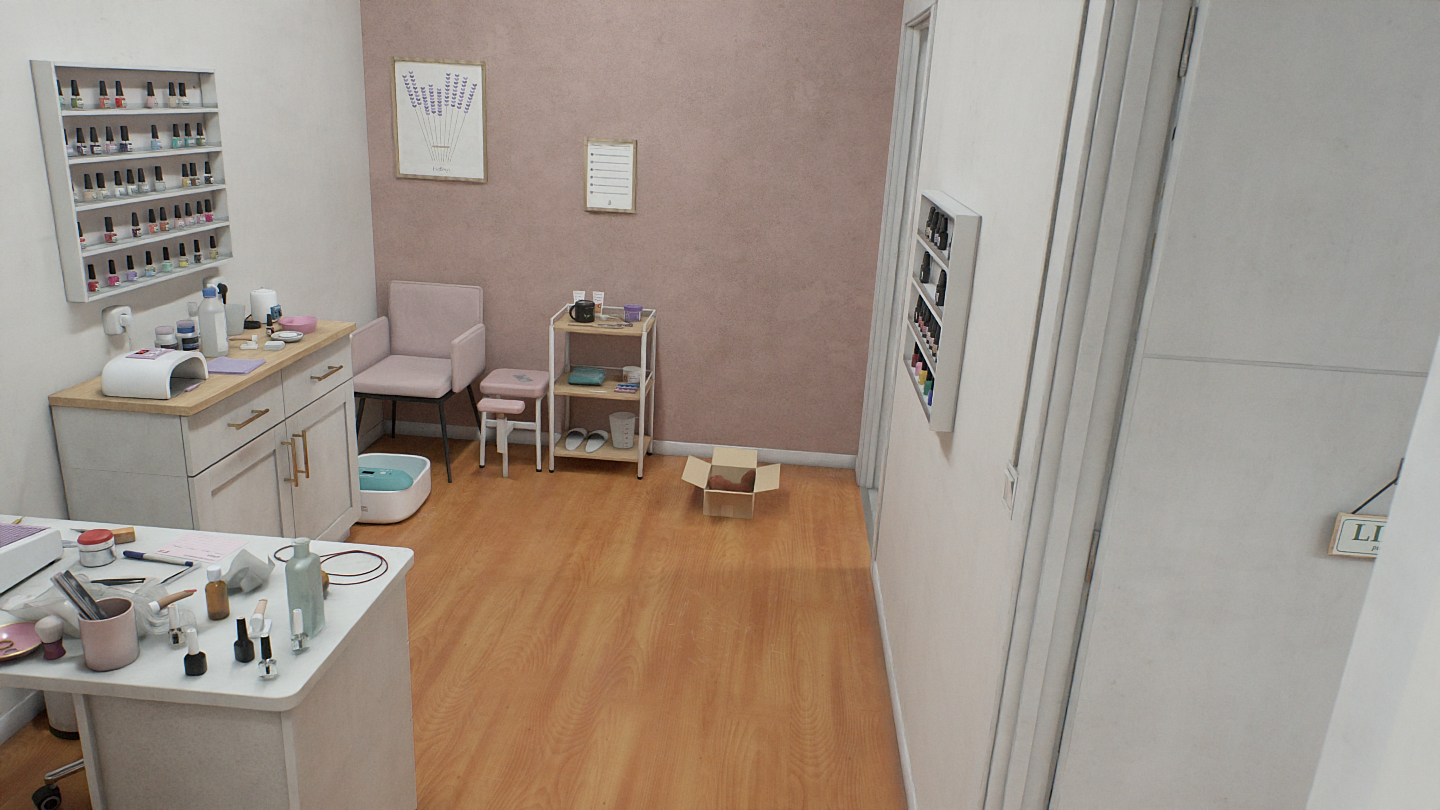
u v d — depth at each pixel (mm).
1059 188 1528
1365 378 1407
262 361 2989
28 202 2506
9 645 1649
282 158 3738
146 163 2944
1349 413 1424
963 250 2155
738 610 3402
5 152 2422
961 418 2200
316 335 3343
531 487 4339
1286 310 1386
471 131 4420
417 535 3823
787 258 4498
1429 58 1277
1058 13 1617
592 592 3467
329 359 3402
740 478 4410
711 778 2560
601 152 4407
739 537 3964
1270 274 1373
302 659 1671
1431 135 1304
